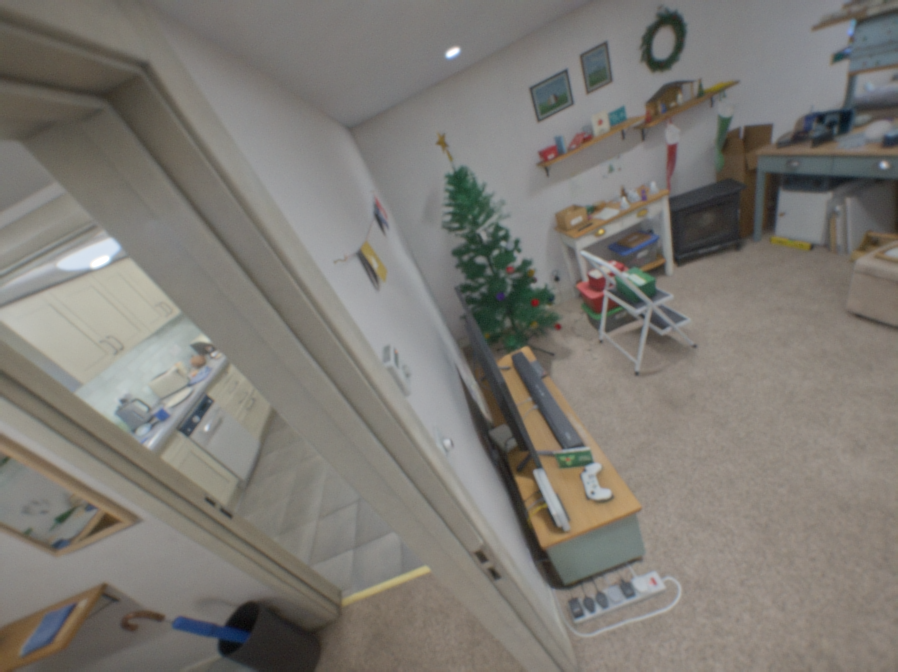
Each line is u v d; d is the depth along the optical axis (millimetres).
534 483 1492
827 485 1442
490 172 2732
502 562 853
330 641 1762
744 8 2452
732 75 2649
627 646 1308
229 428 3108
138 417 2733
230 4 477
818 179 2340
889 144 1870
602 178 2880
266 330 452
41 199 778
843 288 2177
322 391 511
